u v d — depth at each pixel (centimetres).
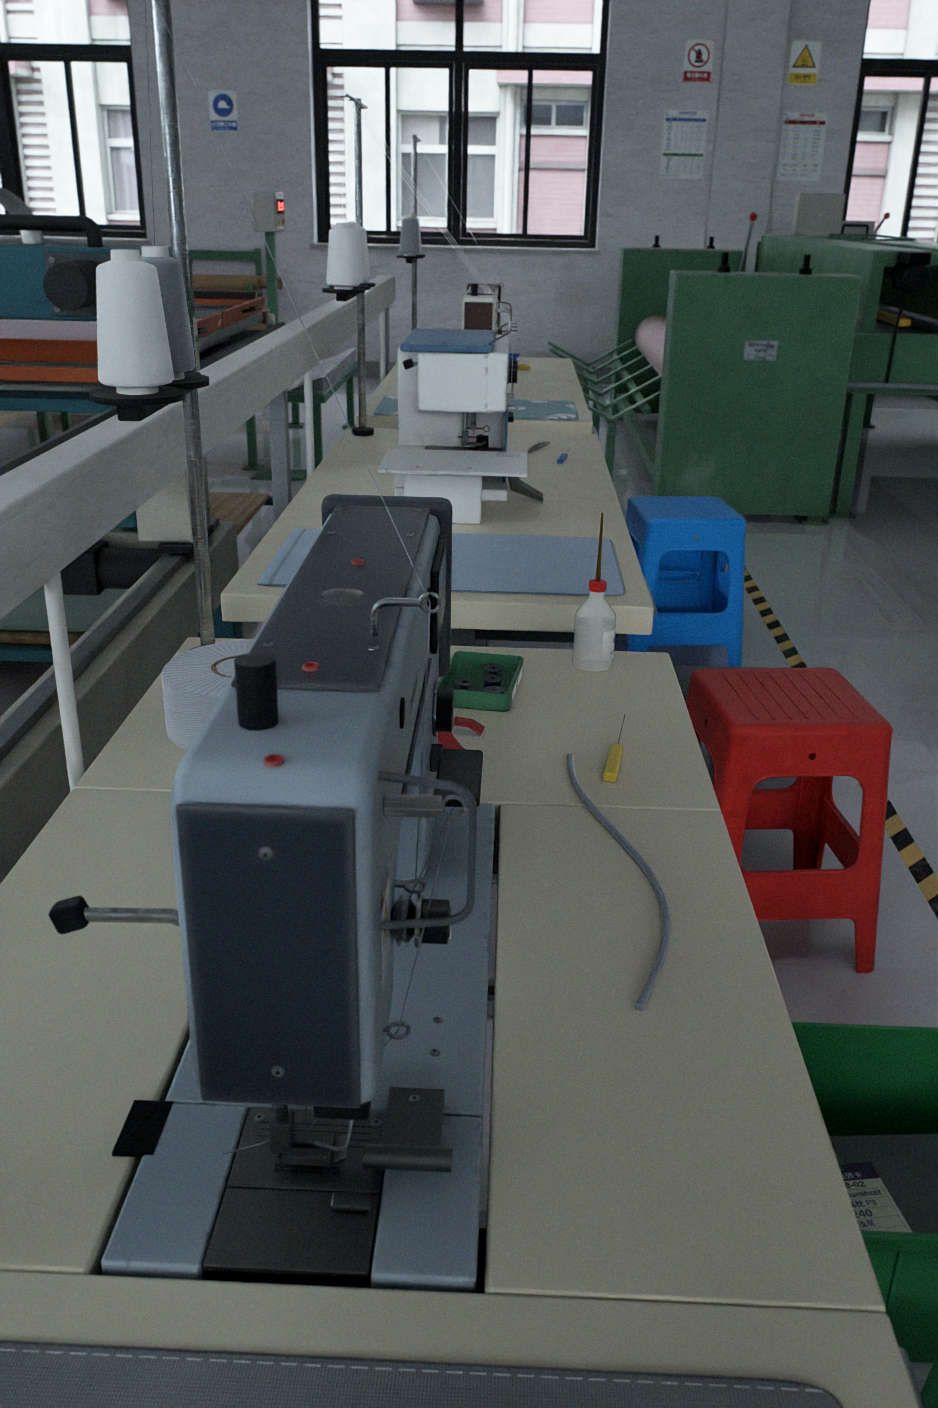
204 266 845.7
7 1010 72.7
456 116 814.0
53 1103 65.3
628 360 711.9
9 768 151.9
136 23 786.5
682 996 75.3
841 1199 60.1
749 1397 49.7
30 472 102.2
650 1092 67.1
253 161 817.1
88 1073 67.6
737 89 779.1
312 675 56.0
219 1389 49.5
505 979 76.6
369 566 72.8
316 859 47.4
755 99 781.0
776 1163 62.3
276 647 59.4
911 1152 159.7
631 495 538.1
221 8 781.1
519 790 101.2
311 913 48.4
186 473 232.2
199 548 121.5
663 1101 66.4
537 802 99.2
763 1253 56.9
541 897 85.7
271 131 809.2
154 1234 57.0
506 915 83.4
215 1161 61.4
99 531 111.8
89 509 108.6
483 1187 159.2
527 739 110.8
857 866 198.2
